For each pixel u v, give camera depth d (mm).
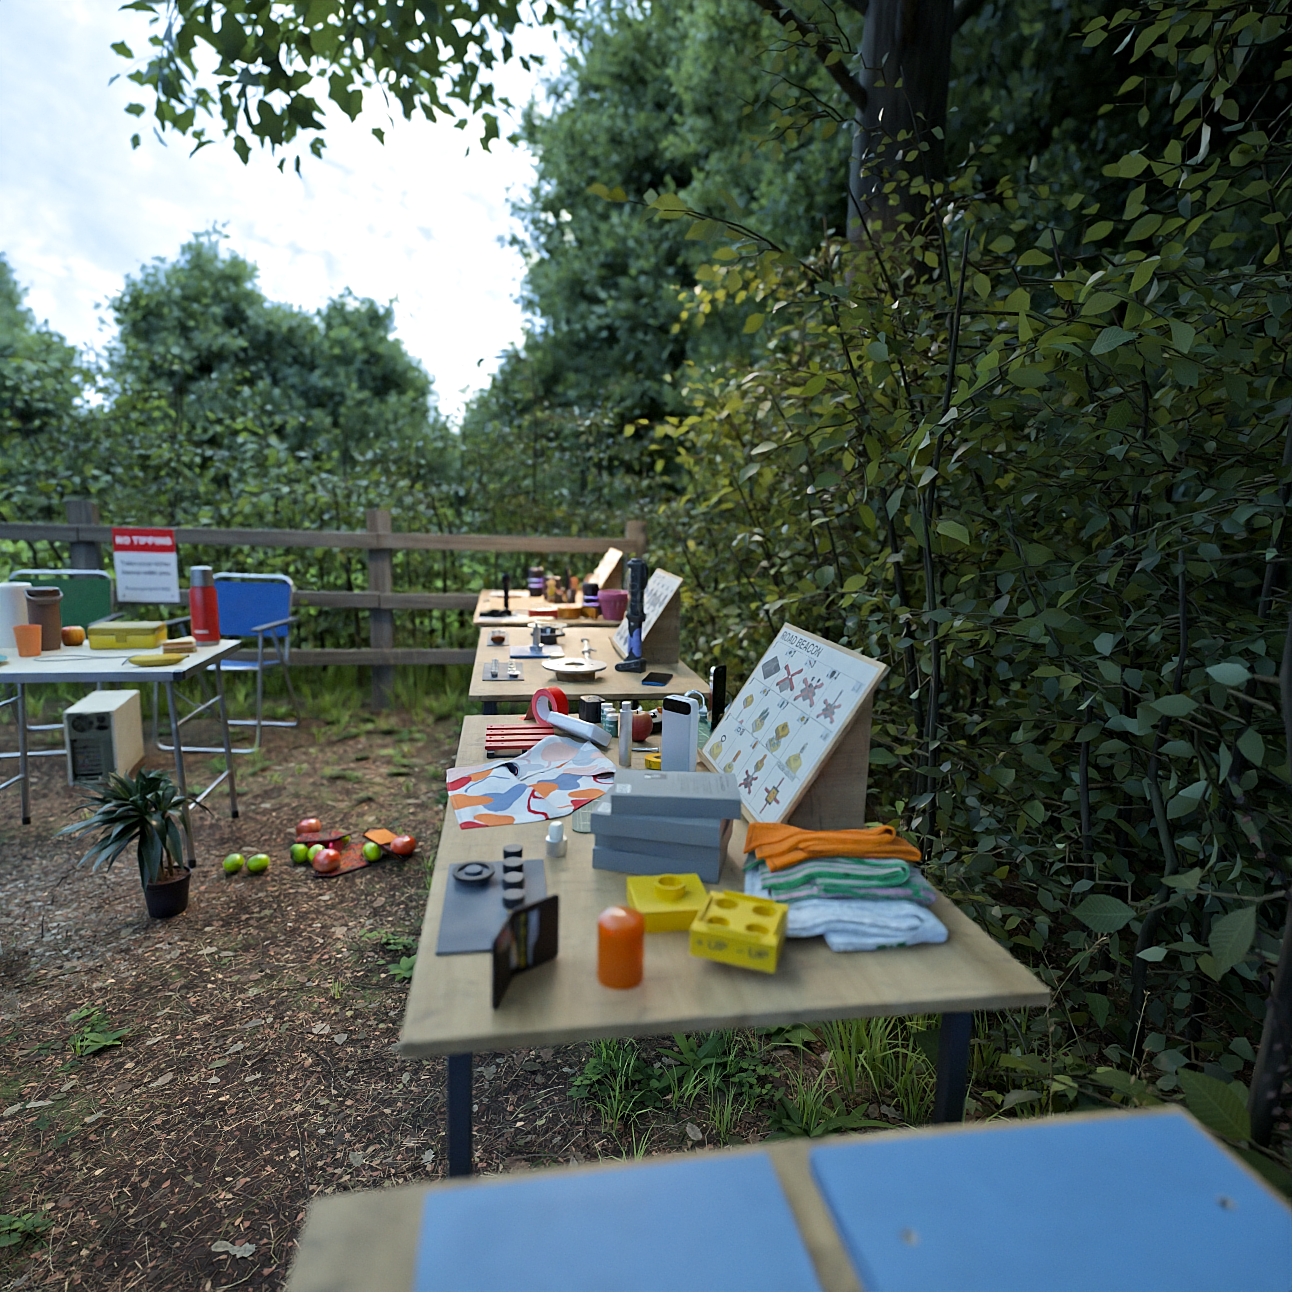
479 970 881
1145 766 1794
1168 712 1247
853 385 2072
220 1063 1840
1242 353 2087
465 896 1036
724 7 8072
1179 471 1627
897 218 3964
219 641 3070
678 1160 637
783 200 8709
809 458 3671
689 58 11123
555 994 842
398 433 18104
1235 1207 597
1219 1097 1095
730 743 1528
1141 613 1628
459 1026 788
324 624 5114
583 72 19690
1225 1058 1359
